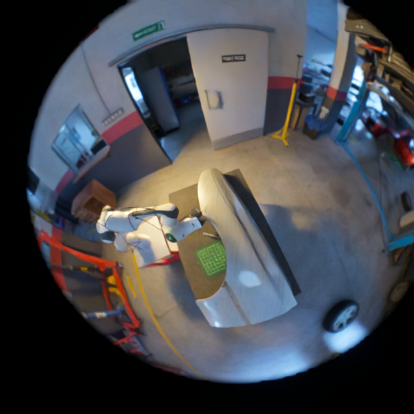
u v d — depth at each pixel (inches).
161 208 21.09
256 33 31.24
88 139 94.31
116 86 28.94
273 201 67.75
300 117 94.30
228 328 28.53
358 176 70.92
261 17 22.50
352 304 17.53
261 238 25.85
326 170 76.67
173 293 40.19
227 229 26.35
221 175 36.94
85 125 83.01
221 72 47.83
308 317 26.37
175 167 86.92
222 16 20.56
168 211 21.21
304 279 41.55
